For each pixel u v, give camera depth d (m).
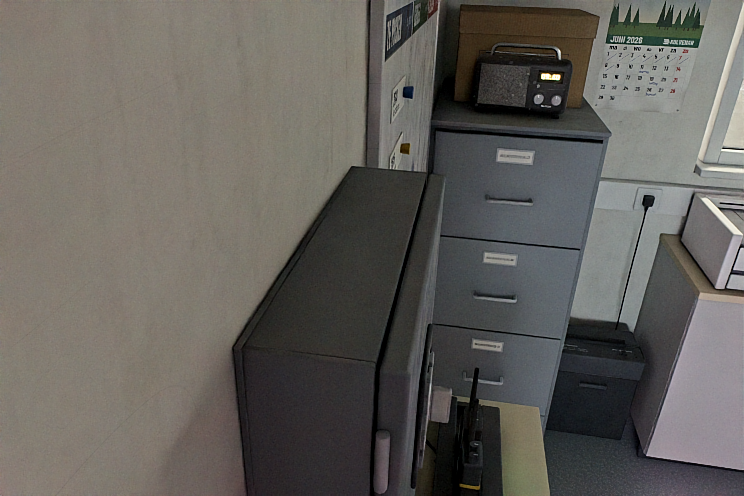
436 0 1.291
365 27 0.558
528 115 1.614
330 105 0.449
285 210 0.360
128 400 0.200
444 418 0.590
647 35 1.920
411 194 0.490
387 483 0.309
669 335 2.028
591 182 1.533
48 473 0.162
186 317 0.238
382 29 0.571
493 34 1.655
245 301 0.305
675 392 1.994
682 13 1.874
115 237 0.182
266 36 0.296
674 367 1.960
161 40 0.197
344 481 0.318
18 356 0.146
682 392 1.989
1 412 0.142
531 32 1.635
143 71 0.188
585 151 1.501
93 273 0.173
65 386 0.165
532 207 1.593
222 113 0.252
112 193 0.178
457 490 0.952
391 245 0.400
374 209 0.458
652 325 2.204
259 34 0.286
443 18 1.847
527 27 1.631
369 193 0.489
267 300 0.331
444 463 0.971
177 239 0.223
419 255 0.390
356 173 0.534
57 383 0.162
